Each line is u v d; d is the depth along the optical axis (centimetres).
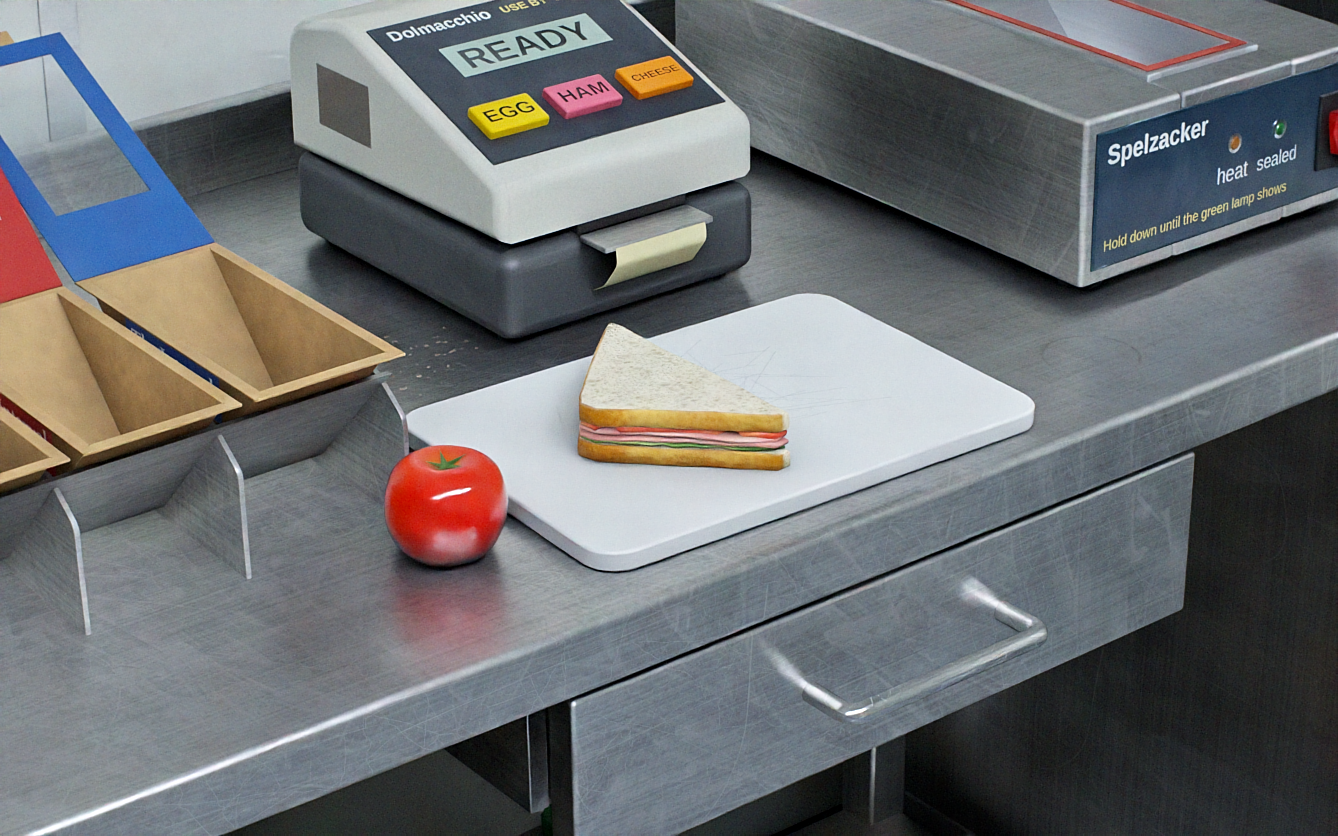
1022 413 164.3
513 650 144.0
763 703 156.5
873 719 156.4
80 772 134.0
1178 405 169.2
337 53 180.9
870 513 156.4
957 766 255.2
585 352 175.2
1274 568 217.1
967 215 186.1
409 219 179.7
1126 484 169.3
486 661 143.1
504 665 143.5
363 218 183.9
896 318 179.1
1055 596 168.7
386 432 155.0
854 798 256.5
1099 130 175.8
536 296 174.5
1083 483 166.2
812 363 170.5
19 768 134.3
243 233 192.8
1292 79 185.4
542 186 172.4
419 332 178.1
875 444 161.0
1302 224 192.4
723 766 156.3
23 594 149.2
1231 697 224.7
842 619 158.1
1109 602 172.1
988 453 162.5
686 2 203.4
